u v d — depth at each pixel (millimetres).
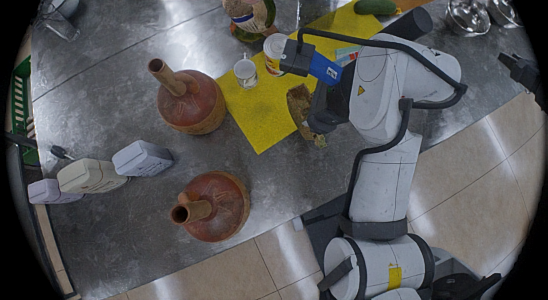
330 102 369
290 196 619
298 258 1365
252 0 560
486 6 719
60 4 667
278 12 738
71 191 482
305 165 636
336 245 286
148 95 686
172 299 1320
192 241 599
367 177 290
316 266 1353
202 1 754
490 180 1433
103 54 721
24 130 1093
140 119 671
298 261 1361
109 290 570
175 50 716
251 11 597
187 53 713
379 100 244
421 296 257
